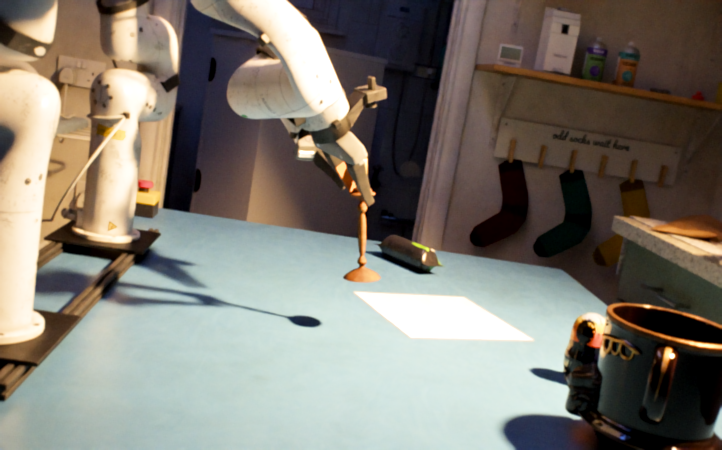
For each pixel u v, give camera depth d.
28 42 0.887
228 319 1.262
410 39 4.010
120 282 1.358
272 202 3.065
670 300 1.682
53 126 0.948
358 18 4.064
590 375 1.007
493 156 2.672
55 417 0.848
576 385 1.017
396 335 1.324
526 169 2.687
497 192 2.695
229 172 3.067
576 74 2.641
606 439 0.981
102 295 1.258
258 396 0.990
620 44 2.634
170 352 1.085
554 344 1.424
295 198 3.143
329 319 1.349
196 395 0.963
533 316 1.591
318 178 3.204
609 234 2.749
